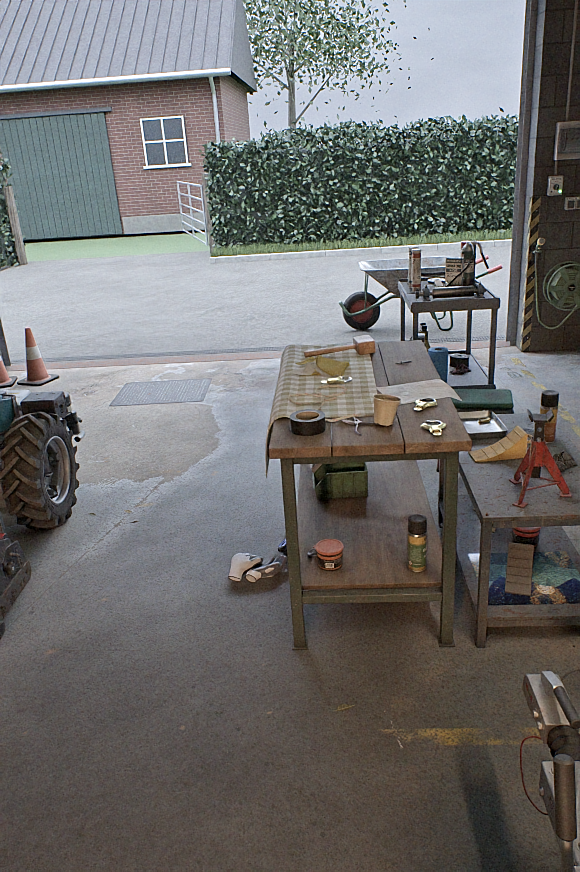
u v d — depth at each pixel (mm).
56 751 2130
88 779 2026
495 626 2398
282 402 2509
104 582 2970
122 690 2357
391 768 1993
